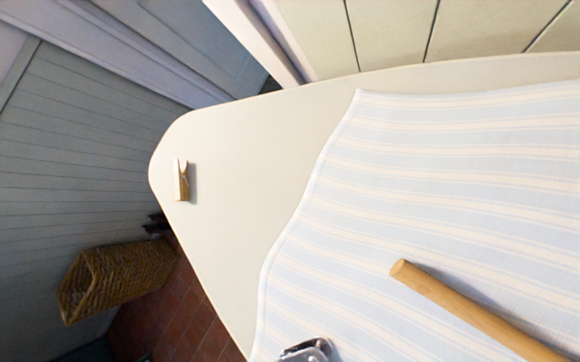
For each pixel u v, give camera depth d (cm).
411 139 14.1
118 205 126.5
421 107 14.3
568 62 11.4
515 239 10.5
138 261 131.5
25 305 111.0
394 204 13.5
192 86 114.4
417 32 22.8
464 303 9.8
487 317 9.4
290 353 13.7
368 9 21.9
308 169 17.4
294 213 16.8
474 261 11.0
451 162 12.6
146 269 125.5
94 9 74.2
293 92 20.7
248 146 21.7
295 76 41.2
